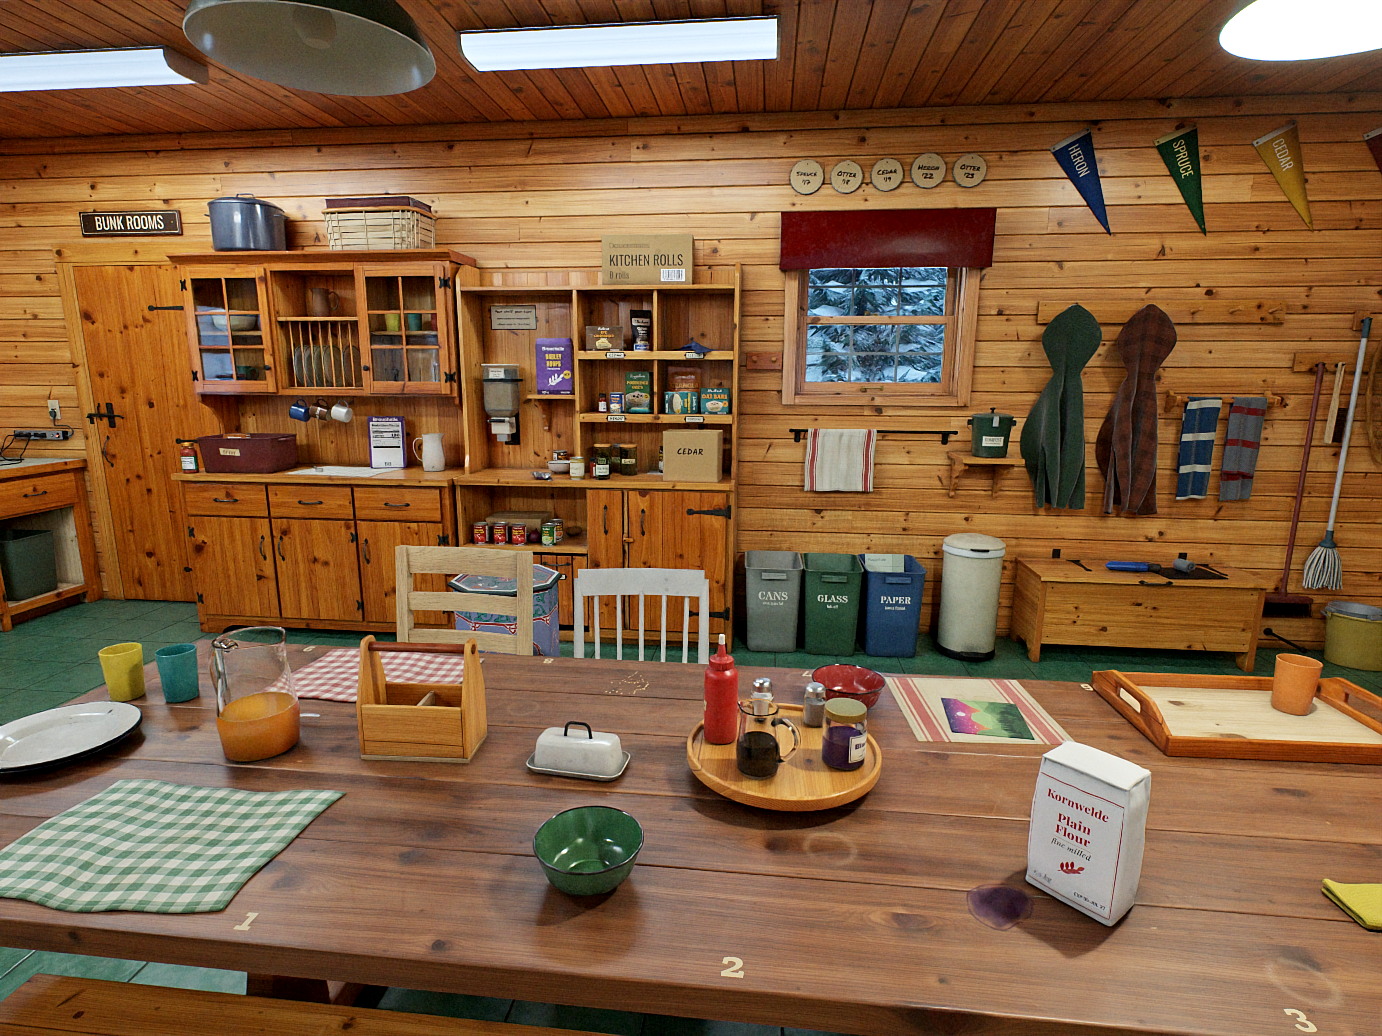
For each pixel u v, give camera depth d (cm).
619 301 398.7
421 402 422.8
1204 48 295.8
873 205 376.1
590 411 407.5
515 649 211.0
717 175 381.7
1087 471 390.2
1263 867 105.7
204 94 349.9
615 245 368.5
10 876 102.4
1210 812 118.8
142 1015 116.9
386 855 107.5
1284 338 366.8
